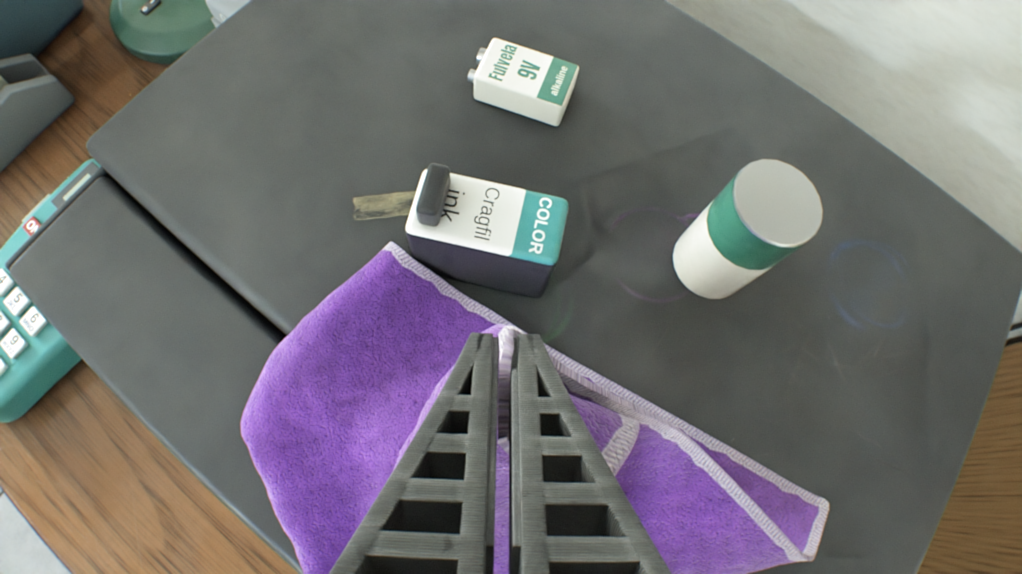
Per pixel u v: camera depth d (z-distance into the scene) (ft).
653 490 0.595
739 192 0.600
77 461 1.134
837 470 0.705
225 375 0.752
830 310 0.782
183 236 0.759
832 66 1.293
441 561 0.200
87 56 1.497
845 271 0.805
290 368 0.683
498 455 0.447
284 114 0.830
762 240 0.586
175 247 0.812
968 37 1.016
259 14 0.894
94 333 0.756
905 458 0.715
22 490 1.099
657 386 0.729
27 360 1.092
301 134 0.820
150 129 0.808
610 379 0.728
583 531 0.234
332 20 0.897
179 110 0.822
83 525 1.090
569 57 0.901
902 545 0.674
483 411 0.265
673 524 0.603
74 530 1.084
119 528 1.096
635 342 0.747
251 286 0.737
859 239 0.826
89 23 1.539
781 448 0.711
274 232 0.765
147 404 0.730
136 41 1.452
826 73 1.320
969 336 0.784
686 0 1.425
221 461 0.714
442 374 0.706
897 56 1.159
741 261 0.640
